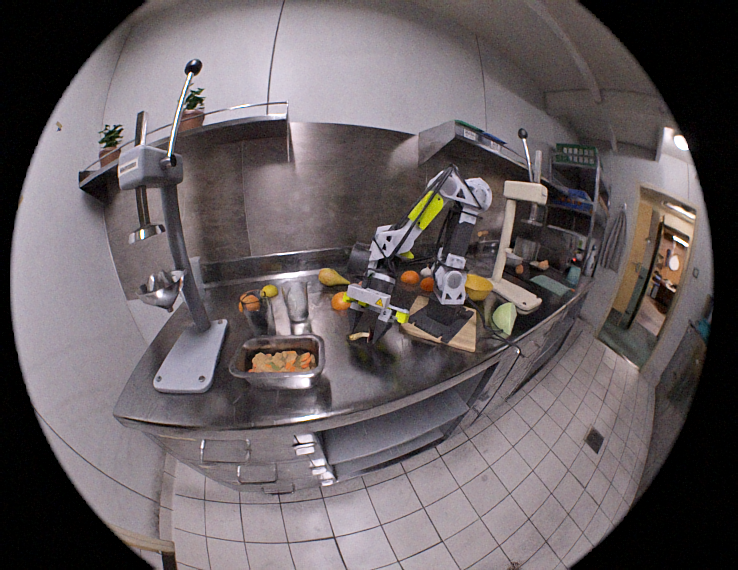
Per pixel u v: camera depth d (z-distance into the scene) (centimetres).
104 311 39.4
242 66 39.4
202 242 64.0
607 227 112.4
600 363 101.1
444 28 46.3
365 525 46.5
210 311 53.3
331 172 70.8
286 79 48.6
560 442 59.8
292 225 74.6
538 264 99.4
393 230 39.9
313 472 41.7
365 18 39.6
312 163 67.1
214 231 64.3
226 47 31.3
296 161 64.9
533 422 81.5
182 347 35.2
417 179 82.6
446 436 74.4
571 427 64.8
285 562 23.3
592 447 41.9
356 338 44.9
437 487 61.9
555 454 54.6
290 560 24.9
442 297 45.1
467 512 45.2
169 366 29.1
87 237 28.8
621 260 97.2
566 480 35.1
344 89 57.0
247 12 23.0
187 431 20.4
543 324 48.4
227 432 22.9
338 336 46.9
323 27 39.0
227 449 28.9
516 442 73.5
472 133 62.7
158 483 29.5
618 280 105.2
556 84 57.1
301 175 67.7
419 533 40.3
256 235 71.2
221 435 22.9
